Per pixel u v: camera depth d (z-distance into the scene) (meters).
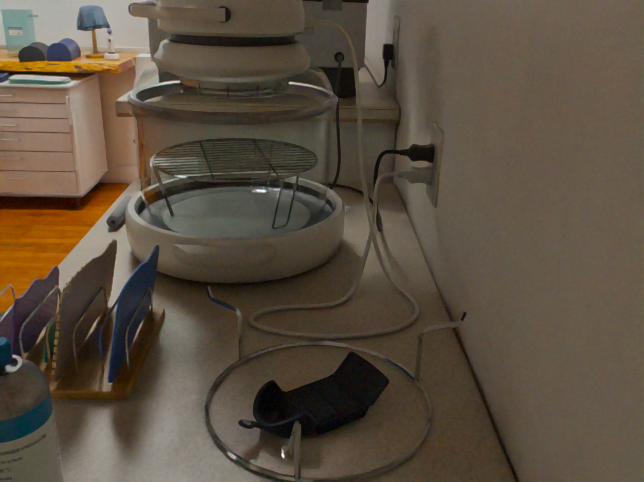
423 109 1.193
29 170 3.344
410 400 0.736
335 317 0.913
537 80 0.599
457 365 0.806
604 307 0.456
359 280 1.028
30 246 2.968
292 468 0.629
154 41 1.475
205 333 0.862
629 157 0.424
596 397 0.465
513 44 0.672
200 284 0.998
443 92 1.018
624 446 0.423
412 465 0.637
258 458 0.640
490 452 0.658
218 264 0.925
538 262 0.587
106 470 0.619
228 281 0.976
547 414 0.558
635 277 0.414
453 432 0.686
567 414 0.516
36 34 3.662
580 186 0.500
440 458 0.648
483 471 0.632
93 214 3.385
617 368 0.435
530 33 0.620
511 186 0.669
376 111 1.473
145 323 0.858
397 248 1.156
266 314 0.915
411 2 1.362
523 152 0.634
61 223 3.251
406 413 0.714
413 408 0.722
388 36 1.753
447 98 0.988
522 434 0.620
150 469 0.622
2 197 3.598
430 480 0.619
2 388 0.486
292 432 0.565
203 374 0.773
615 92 0.446
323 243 1.030
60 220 3.289
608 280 0.450
